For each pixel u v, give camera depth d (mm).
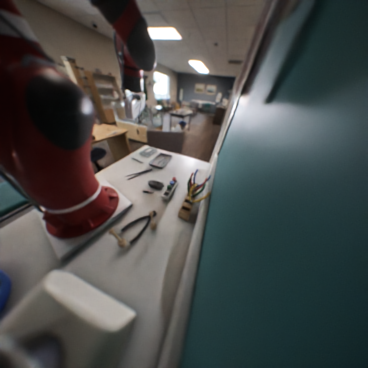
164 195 445
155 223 349
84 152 239
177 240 339
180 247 324
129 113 455
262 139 116
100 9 217
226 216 149
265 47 118
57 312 131
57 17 2322
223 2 1549
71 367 107
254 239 76
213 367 75
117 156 2019
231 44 2727
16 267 256
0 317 203
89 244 307
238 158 185
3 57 218
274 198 70
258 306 56
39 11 2109
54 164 203
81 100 211
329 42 66
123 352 188
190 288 192
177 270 282
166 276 271
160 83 6336
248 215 94
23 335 87
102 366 118
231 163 225
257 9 1592
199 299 148
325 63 64
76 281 214
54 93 180
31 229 321
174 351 144
